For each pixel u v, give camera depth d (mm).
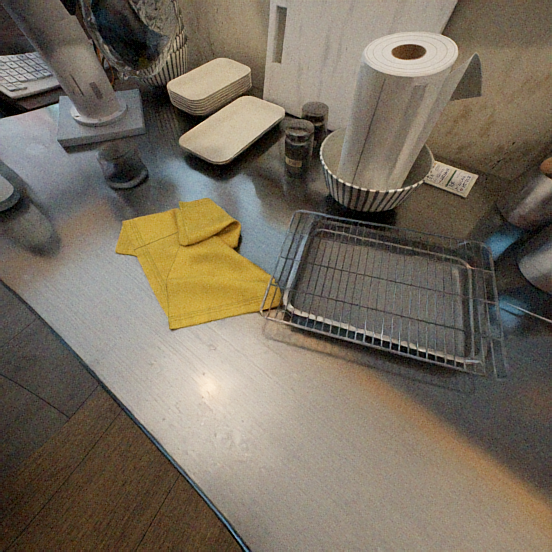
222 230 549
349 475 346
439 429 370
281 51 745
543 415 381
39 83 832
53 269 514
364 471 347
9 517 1011
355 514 328
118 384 407
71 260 524
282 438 367
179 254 508
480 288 438
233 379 406
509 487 344
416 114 408
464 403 385
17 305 1400
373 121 425
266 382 403
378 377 404
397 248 506
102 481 1025
